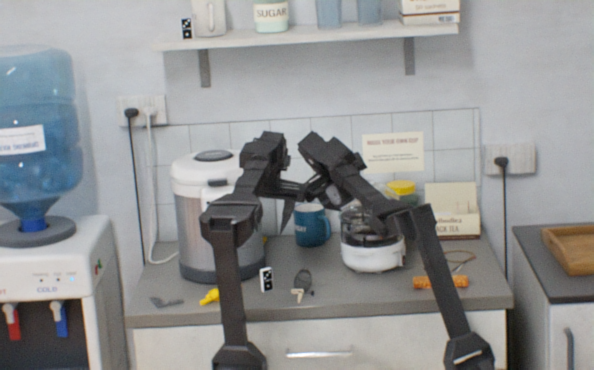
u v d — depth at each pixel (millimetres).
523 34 2838
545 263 2640
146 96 2862
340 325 2513
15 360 2808
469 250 2775
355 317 2509
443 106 2889
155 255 2883
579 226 2787
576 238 2765
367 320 2509
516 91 2876
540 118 2893
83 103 2900
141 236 2899
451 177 2925
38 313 2774
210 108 2898
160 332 2523
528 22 2830
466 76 2868
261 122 2894
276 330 2518
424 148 2906
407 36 2674
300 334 2520
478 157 2910
